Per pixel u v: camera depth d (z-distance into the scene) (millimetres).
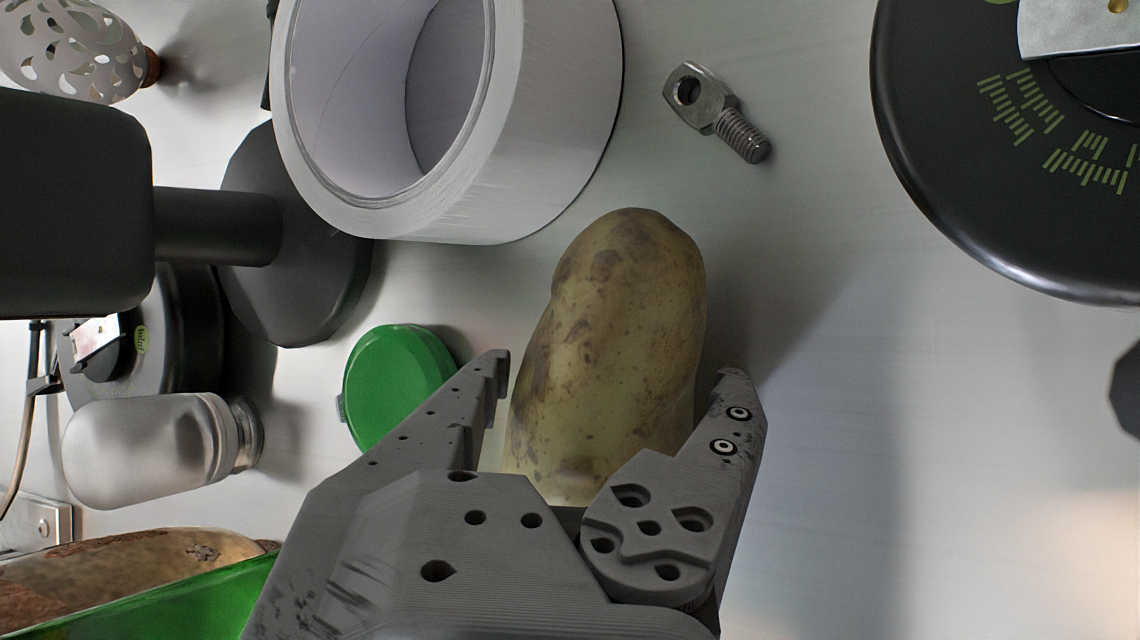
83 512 424
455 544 113
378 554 115
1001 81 155
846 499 199
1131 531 167
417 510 119
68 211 215
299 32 245
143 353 338
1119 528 168
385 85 275
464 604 104
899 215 191
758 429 166
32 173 208
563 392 173
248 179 313
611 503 121
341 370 306
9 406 472
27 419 444
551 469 176
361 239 289
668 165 225
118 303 229
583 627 103
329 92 257
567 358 172
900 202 190
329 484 136
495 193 216
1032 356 176
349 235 288
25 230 207
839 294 199
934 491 188
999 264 158
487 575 108
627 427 174
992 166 157
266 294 309
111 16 358
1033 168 153
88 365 355
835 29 198
